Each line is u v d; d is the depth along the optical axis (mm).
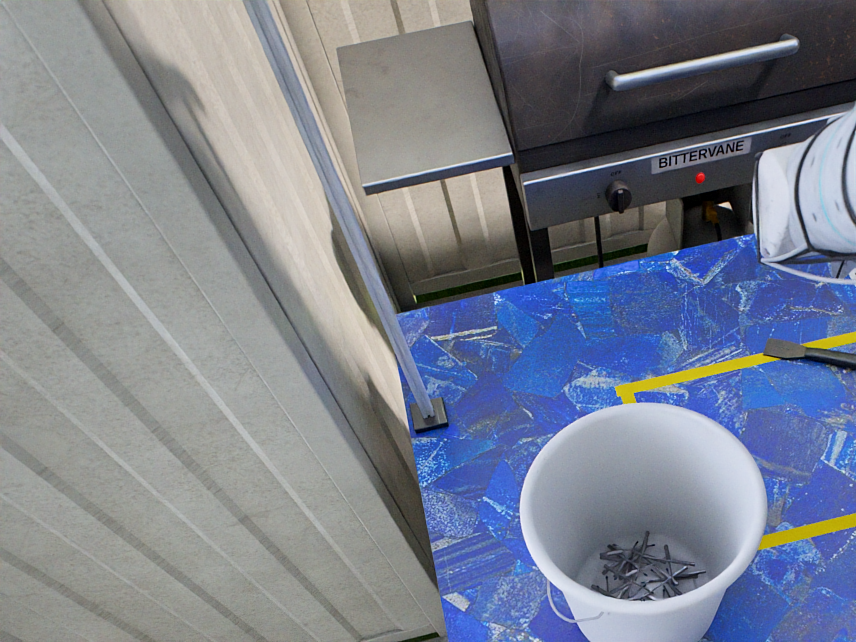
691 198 1844
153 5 846
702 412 1265
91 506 1190
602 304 1371
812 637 1097
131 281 867
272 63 756
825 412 1254
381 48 1487
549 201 1405
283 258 1134
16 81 673
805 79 1354
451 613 1138
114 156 741
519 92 1269
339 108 1816
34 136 714
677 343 1327
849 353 1280
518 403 1290
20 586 1315
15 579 1295
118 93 695
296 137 1434
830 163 539
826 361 1284
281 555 1441
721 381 1289
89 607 1429
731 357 1309
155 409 1053
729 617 1115
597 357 1322
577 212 1441
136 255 842
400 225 2134
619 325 1349
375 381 1660
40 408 1003
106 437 1065
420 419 1271
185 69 901
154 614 1518
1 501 1135
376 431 1520
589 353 1327
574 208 1432
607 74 1268
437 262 2281
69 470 1114
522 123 1304
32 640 1490
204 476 1193
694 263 1401
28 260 825
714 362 1306
